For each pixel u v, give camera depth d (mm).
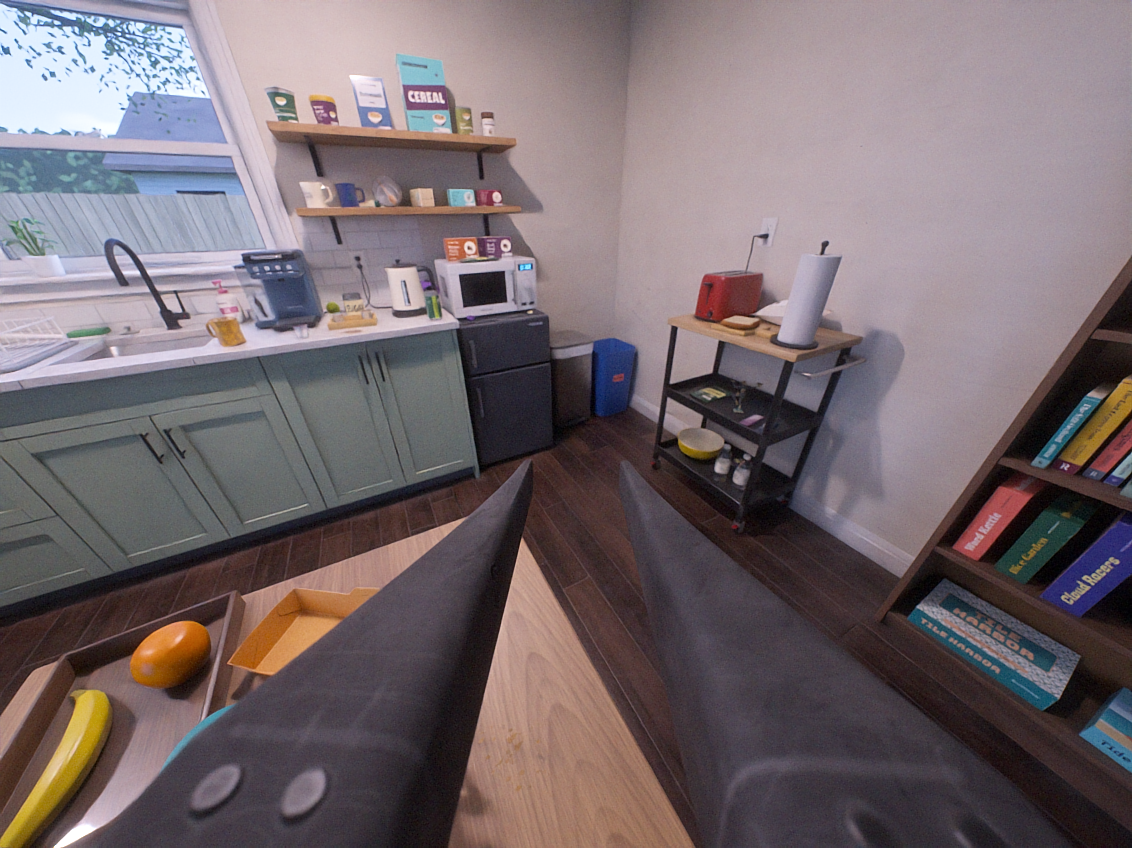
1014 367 1053
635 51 1966
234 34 1371
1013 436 891
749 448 1936
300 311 1587
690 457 1951
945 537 1099
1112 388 821
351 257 1819
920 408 1263
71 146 1358
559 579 1468
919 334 1218
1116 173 847
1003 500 957
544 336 1913
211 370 1291
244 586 1478
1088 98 856
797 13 1301
